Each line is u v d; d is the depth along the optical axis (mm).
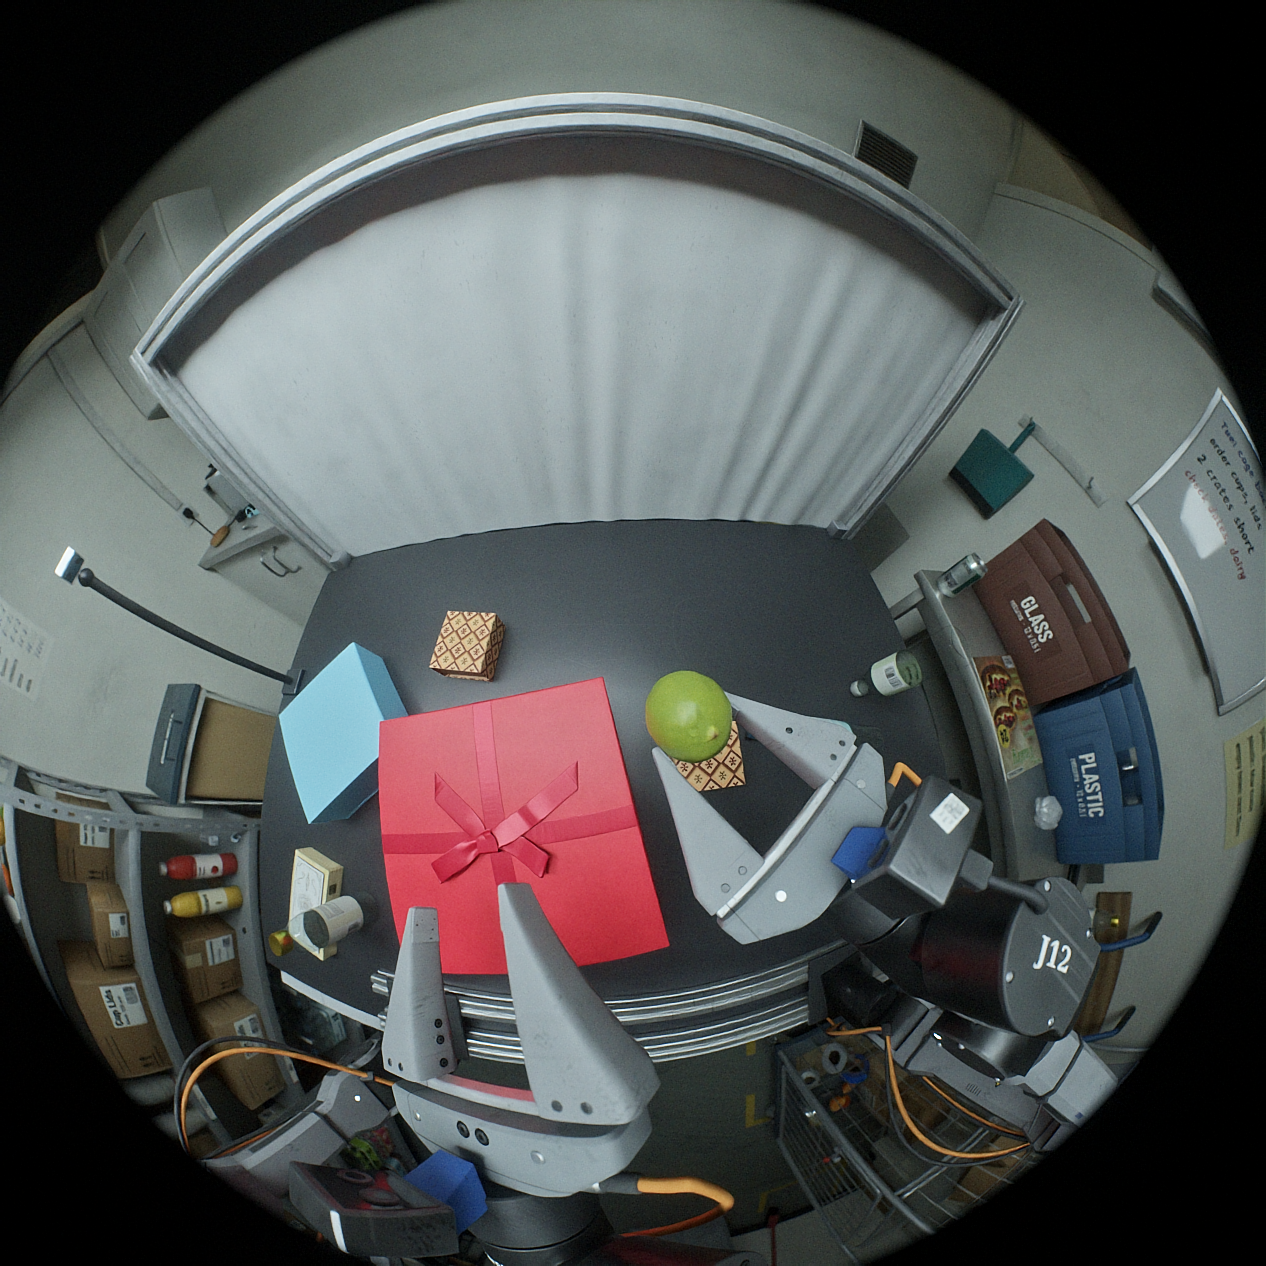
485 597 519
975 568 363
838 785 126
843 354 266
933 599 462
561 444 434
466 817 249
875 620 518
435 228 115
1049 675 274
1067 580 277
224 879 327
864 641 493
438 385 300
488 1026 207
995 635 414
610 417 394
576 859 239
